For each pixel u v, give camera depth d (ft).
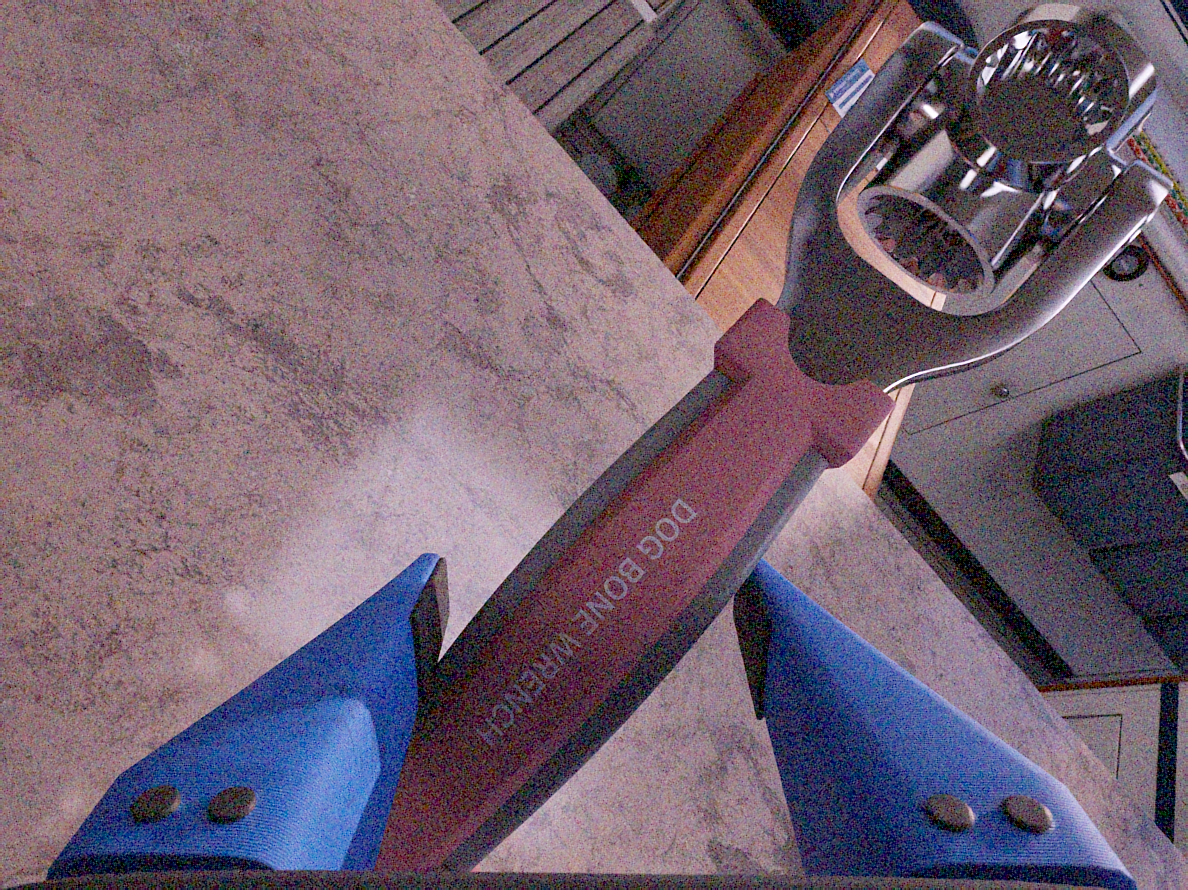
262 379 1.217
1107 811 2.233
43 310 1.073
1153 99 0.428
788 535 1.801
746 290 2.654
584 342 1.615
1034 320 0.425
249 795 0.268
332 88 1.442
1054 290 0.421
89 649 0.994
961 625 2.087
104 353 1.101
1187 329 5.004
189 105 1.276
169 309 1.168
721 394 0.448
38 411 1.036
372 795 0.341
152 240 1.182
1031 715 2.154
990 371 5.815
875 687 0.339
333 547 1.205
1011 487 6.420
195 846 0.251
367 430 1.291
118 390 1.098
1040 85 0.411
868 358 0.441
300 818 0.269
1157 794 3.955
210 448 1.145
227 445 1.159
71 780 0.947
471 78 1.646
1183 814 3.812
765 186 2.898
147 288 1.158
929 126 0.438
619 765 1.380
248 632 1.104
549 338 1.566
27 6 1.176
